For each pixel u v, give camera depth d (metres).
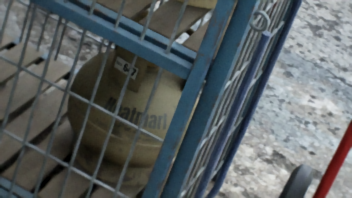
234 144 1.636
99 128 1.633
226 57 1.345
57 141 1.773
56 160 1.512
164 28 1.421
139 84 1.623
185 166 1.440
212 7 1.554
